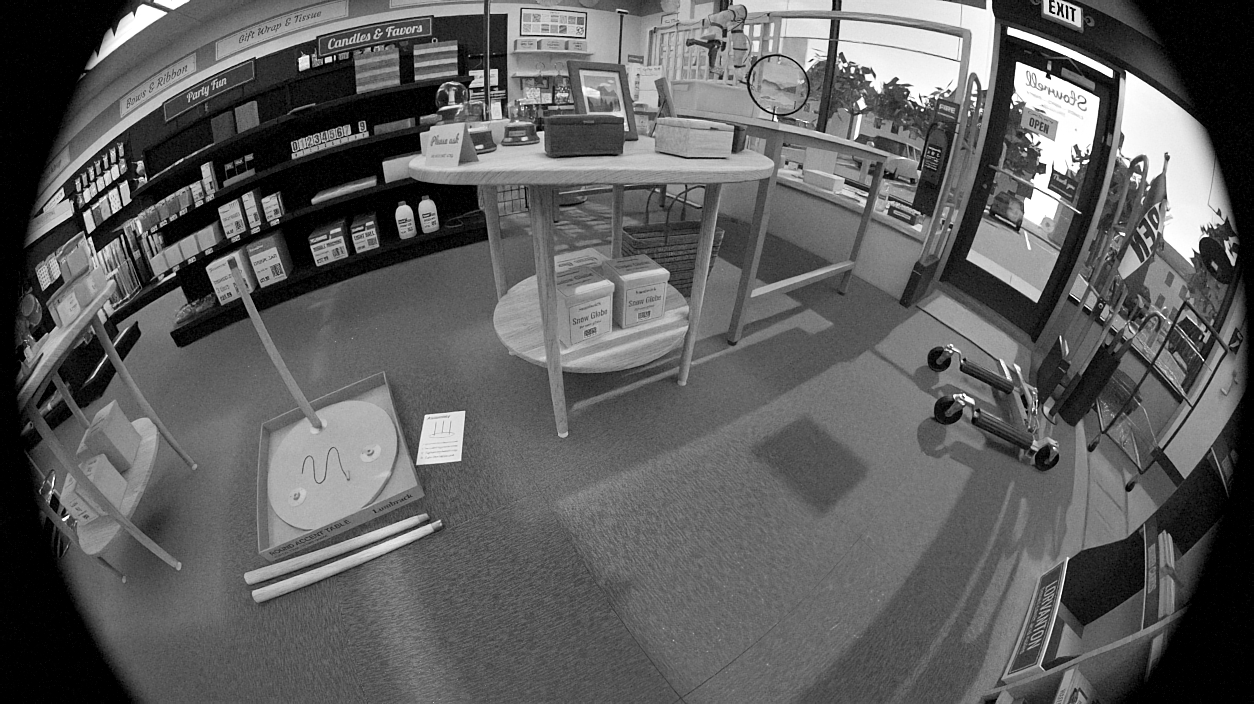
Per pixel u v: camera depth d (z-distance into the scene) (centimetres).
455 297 164.8
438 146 53.5
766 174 64.5
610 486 91.4
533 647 57.0
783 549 76.9
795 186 227.2
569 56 368.8
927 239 159.6
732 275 196.0
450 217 222.6
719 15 134.0
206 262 132.3
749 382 126.3
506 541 76.5
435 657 51.0
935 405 109.9
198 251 107.8
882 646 52.7
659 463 98.0
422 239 195.9
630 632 61.4
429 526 74.2
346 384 112.6
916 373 134.0
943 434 105.1
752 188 261.8
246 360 116.4
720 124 59.4
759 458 99.9
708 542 79.2
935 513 79.8
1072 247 125.2
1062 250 133.6
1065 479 77.5
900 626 55.6
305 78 121.7
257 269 138.8
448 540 74.3
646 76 205.4
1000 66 115.0
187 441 73.3
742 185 268.8
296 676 35.2
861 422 111.2
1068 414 102.1
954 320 177.7
